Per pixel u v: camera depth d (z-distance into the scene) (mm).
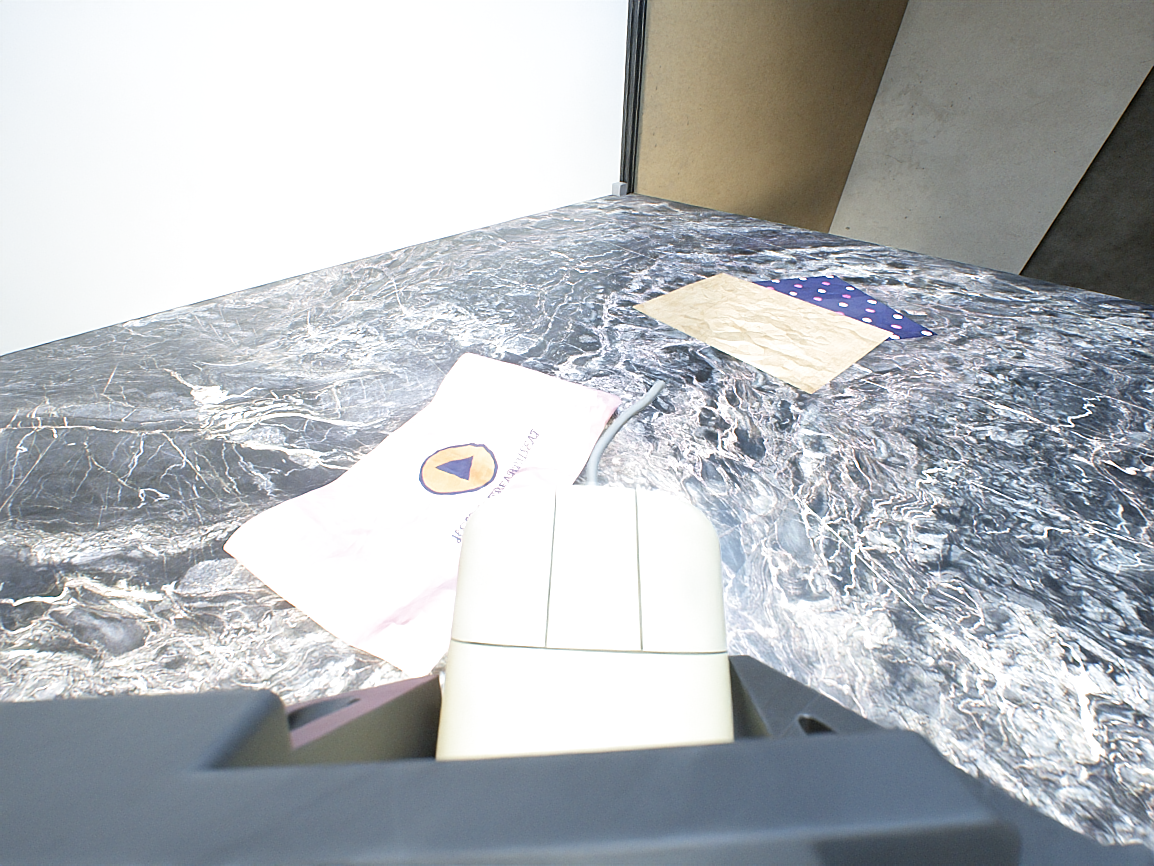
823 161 2387
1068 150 2109
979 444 390
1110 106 1961
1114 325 573
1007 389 457
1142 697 231
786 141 1976
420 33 665
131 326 561
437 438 390
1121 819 193
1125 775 205
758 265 735
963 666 245
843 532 316
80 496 339
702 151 1557
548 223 922
